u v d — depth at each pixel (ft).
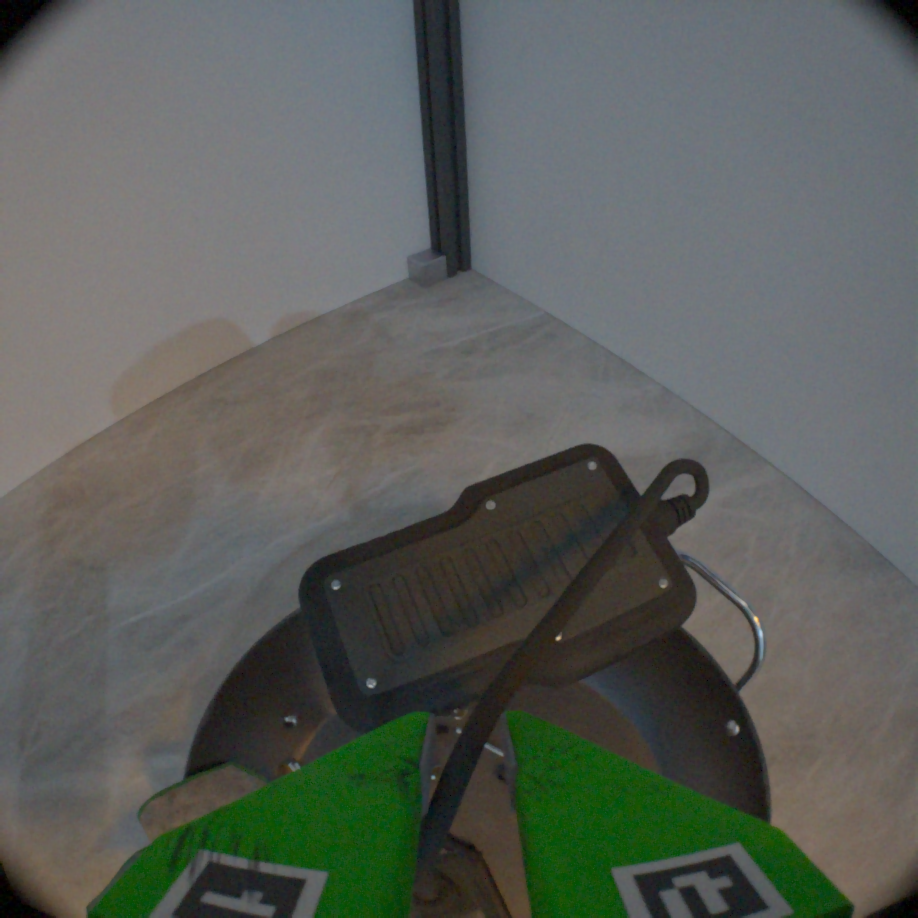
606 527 0.634
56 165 1.226
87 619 1.359
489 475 1.689
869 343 1.171
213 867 0.169
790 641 1.256
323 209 2.023
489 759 1.113
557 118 1.644
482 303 2.327
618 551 0.532
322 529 1.577
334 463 1.746
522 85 1.665
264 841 0.200
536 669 0.565
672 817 0.220
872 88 0.776
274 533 1.571
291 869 0.179
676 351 1.800
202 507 1.643
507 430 1.813
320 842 0.207
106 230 1.499
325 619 0.596
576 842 0.209
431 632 0.572
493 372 2.012
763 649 0.947
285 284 2.124
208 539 1.560
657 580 0.599
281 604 1.414
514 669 0.405
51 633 1.316
